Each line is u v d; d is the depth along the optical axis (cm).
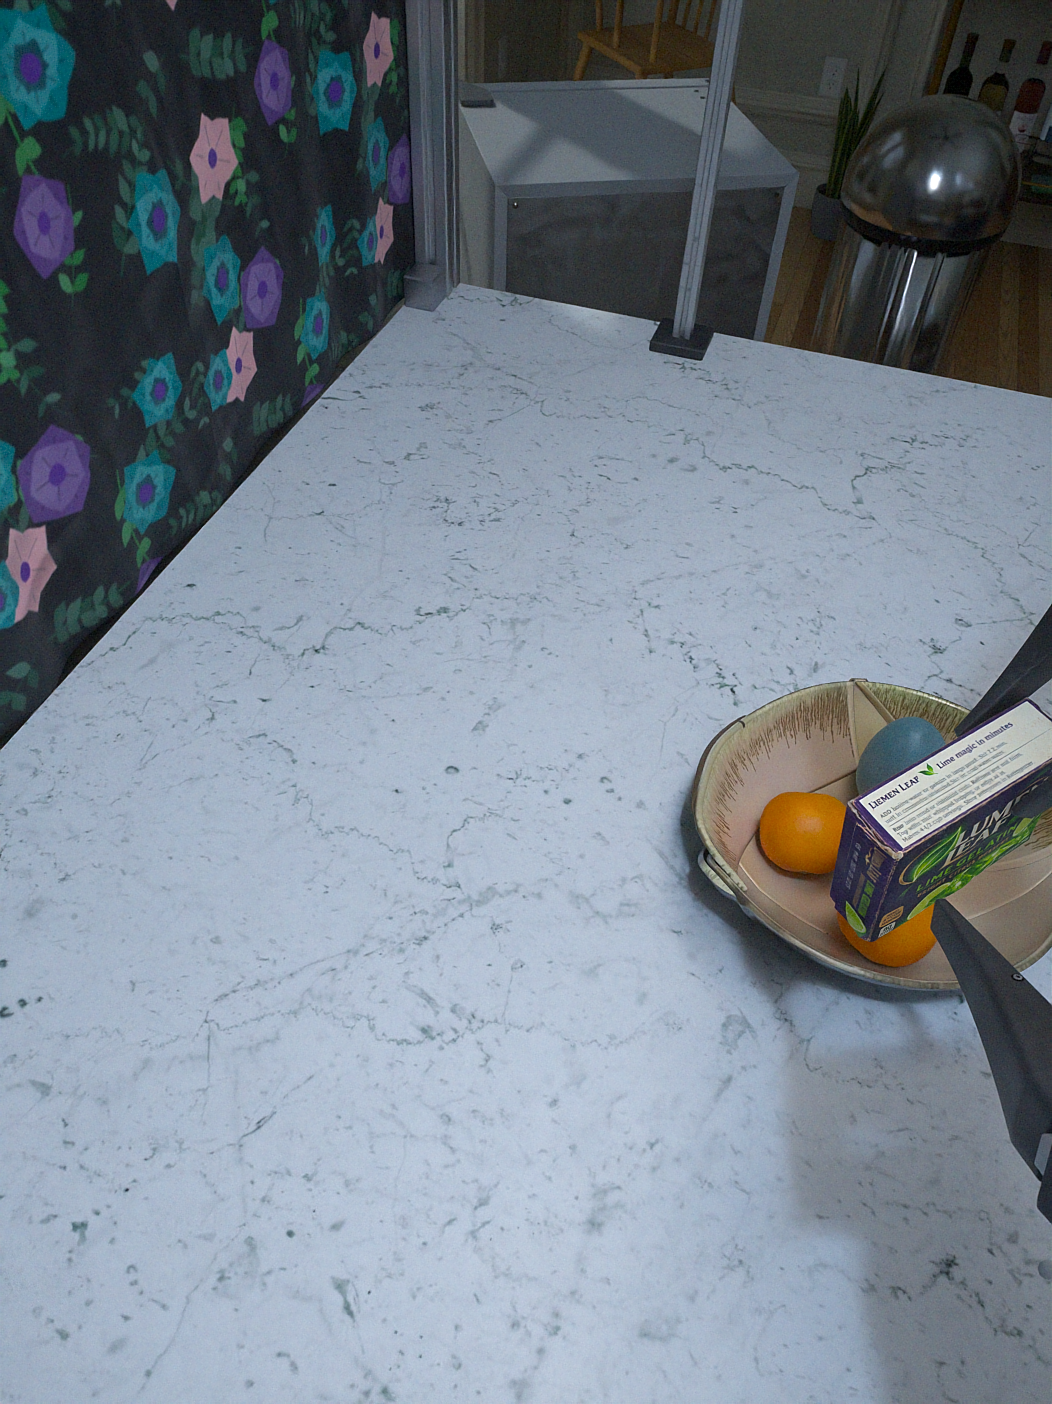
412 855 69.7
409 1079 59.4
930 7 320.6
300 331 101.2
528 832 71.4
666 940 66.1
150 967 63.5
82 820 70.6
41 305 67.8
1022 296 329.5
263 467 98.6
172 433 85.0
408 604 86.5
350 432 103.2
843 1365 50.7
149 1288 51.8
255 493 95.9
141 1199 54.6
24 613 73.4
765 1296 52.6
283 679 80.2
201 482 90.7
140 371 79.1
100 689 78.7
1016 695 39.9
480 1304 51.9
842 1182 56.5
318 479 97.7
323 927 65.8
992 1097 60.1
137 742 75.4
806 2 329.8
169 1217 54.0
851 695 73.2
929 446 105.5
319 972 63.7
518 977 64.0
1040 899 64.3
